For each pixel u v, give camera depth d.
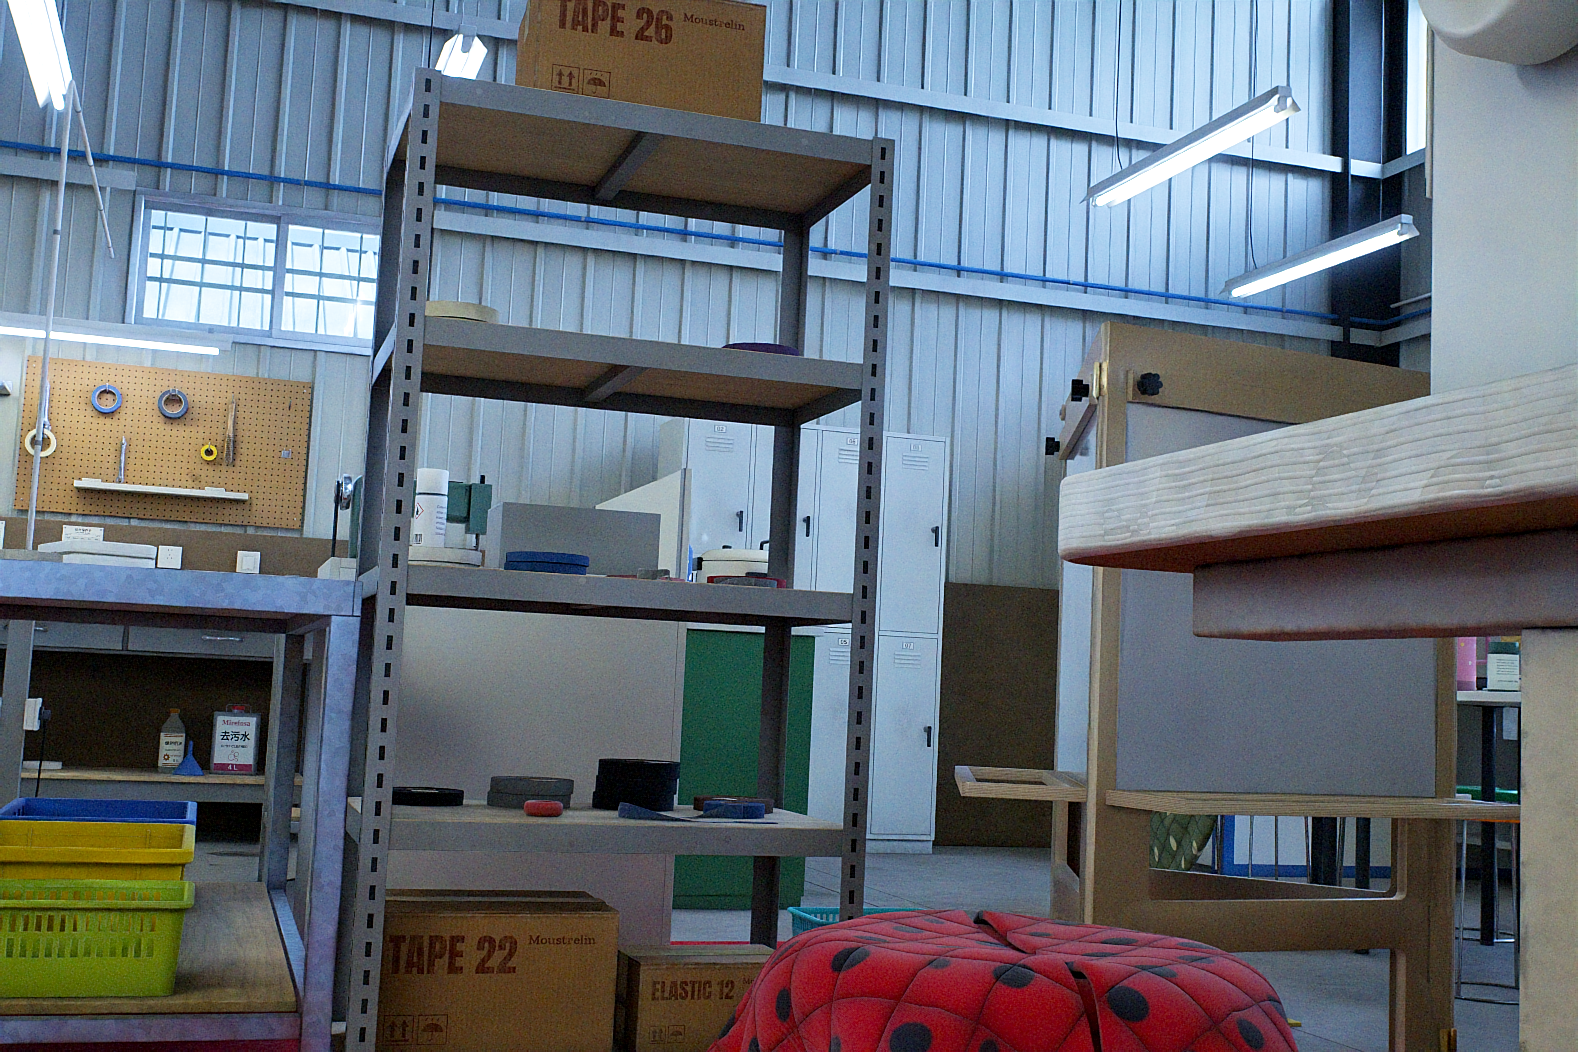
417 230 2.496
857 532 2.670
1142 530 0.758
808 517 7.408
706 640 5.324
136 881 2.610
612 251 7.855
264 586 2.406
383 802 2.418
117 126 7.232
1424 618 0.671
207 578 2.383
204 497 7.179
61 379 7.062
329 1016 2.388
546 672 3.617
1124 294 8.662
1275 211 8.979
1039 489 8.414
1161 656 2.285
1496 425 0.552
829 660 7.429
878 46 8.348
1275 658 2.366
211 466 7.217
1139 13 8.801
